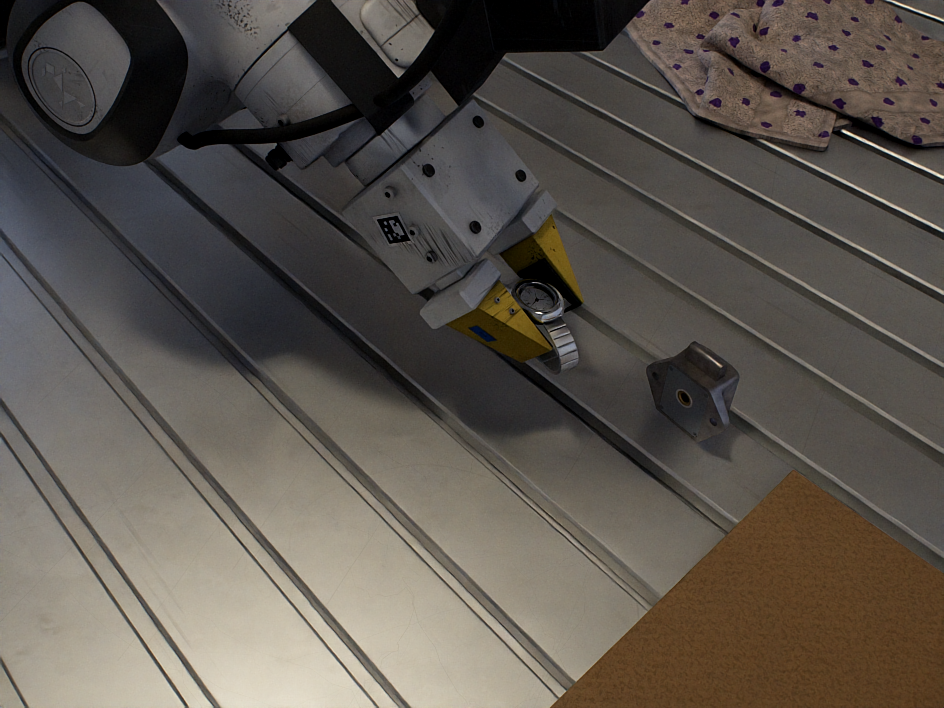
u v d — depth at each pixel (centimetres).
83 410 48.0
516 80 73.0
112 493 44.2
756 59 70.2
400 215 41.3
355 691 37.4
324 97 38.3
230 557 41.8
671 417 47.6
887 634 39.1
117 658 38.3
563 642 39.0
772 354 52.4
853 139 67.8
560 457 46.1
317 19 37.2
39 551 41.9
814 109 68.8
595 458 46.0
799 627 39.2
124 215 59.9
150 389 49.1
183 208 60.5
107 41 38.8
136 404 49.9
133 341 51.6
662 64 74.2
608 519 43.4
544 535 42.8
